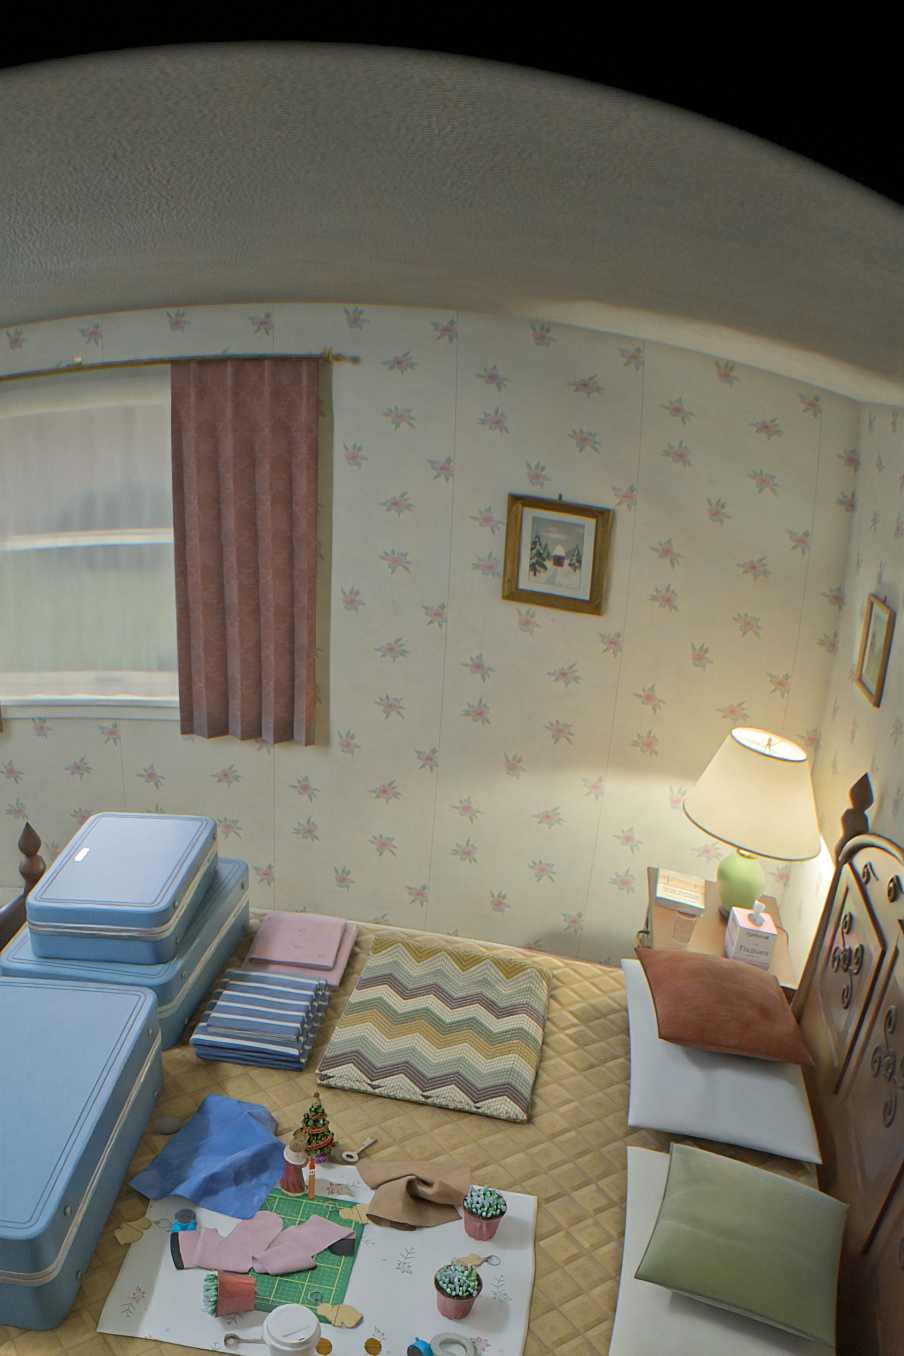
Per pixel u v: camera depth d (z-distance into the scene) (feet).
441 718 10.370
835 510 7.116
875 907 6.740
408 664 9.972
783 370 5.595
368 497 8.555
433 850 11.632
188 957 7.969
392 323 6.835
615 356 6.551
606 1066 8.115
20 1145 6.386
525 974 8.612
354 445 8.102
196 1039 8.007
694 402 6.712
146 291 5.309
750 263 1.860
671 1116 7.302
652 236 1.890
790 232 1.214
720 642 8.770
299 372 7.361
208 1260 6.782
